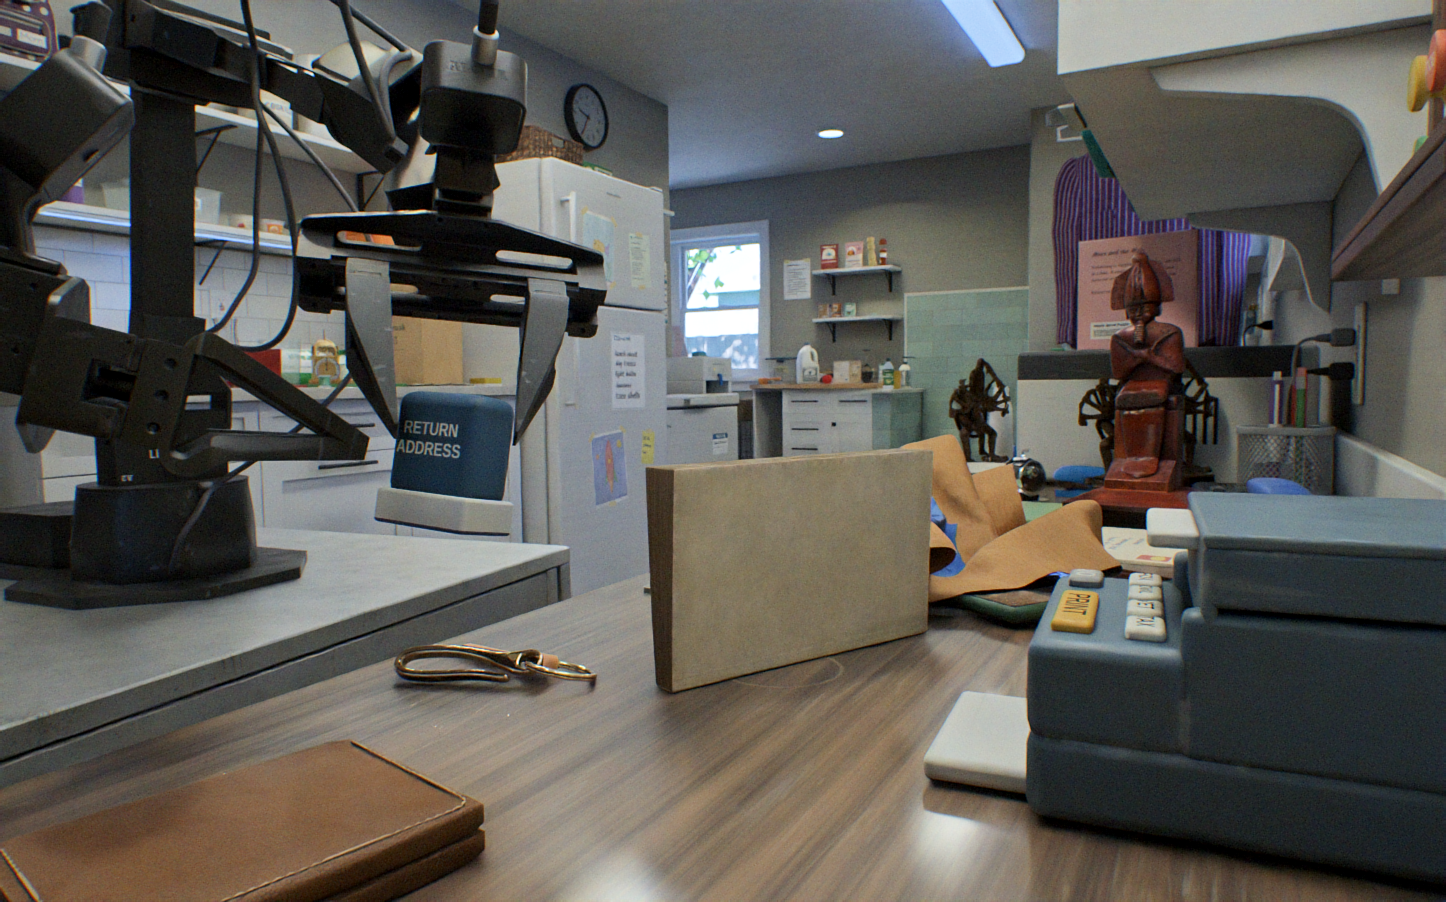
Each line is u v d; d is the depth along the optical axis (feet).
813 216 22.289
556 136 11.179
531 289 1.545
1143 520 3.134
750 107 17.003
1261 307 14.452
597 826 1.007
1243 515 1.018
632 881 0.894
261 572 2.468
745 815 1.028
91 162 1.192
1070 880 0.886
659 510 1.436
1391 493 2.465
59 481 6.405
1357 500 1.129
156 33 2.103
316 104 1.940
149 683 1.656
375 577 2.529
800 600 1.574
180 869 0.813
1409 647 0.843
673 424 13.481
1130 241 4.466
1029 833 0.979
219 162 9.431
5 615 2.150
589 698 1.420
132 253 2.418
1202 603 0.915
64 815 1.049
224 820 0.905
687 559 1.431
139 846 0.855
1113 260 4.523
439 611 2.402
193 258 2.496
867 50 14.161
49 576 2.450
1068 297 10.040
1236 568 0.896
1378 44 2.355
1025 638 1.719
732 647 1.497
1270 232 4.752
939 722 1.301
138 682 1.642
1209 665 0.912
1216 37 2.466
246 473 7.627
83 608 2.196
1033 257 17.462
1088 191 9.924
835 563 1.614
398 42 1.790
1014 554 2.038
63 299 0.977
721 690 1.449
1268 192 4.393
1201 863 0.914
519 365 1.554
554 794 1.087
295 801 0.945
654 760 1.182
